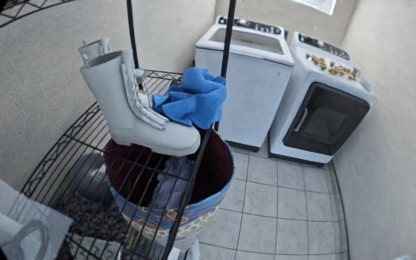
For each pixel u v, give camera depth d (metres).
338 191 1.231
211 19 1.642
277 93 1.094
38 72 0.222
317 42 1.200
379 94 0.903
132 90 0.221
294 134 1.229
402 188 0.547
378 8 0.745
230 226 1.076
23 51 0.163
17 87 0.174
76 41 0.306
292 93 1.163
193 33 1.225
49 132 0.291
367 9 0.905
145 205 0.525
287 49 1.045
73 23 0.271
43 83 0.245
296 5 1.387
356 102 0.883
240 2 1.532
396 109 0.709
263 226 1.083
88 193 0.327
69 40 0.282
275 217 1.140
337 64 1.161
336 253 0.868
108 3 0.355
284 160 1.566
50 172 0.300
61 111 0.323
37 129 0.251
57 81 0.288
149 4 0.560
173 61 1.014
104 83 0.188
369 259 0.570
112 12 0.391
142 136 0.267
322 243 0.950
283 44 1.109
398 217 0.500
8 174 0.163
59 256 0.242
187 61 1.280
